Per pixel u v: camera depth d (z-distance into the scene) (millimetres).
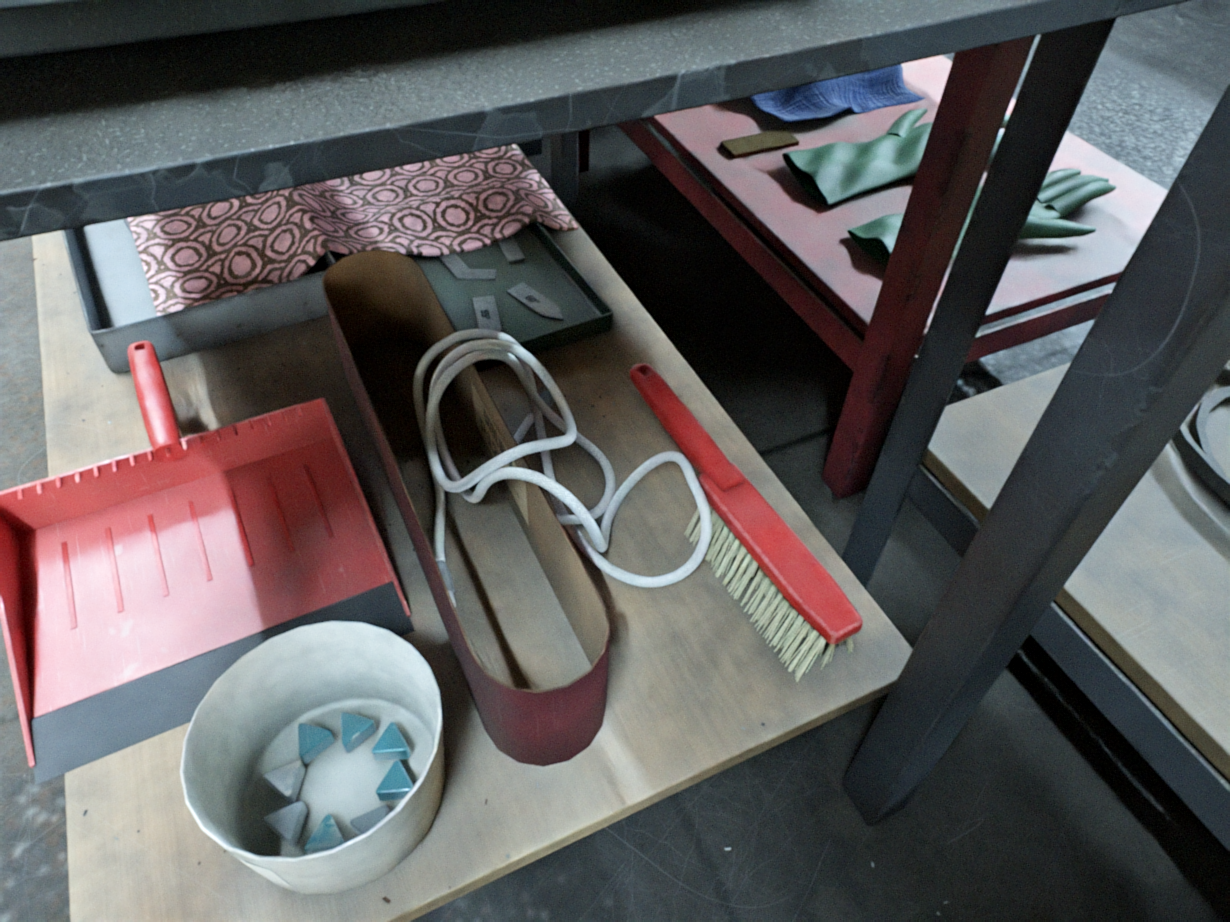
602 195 1370
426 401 792
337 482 720
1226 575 637
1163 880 703
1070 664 637
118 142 177
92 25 170
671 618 644
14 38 166
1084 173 1034
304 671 558
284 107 189
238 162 177
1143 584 629
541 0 233
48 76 195
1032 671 824
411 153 192
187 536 679
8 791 726
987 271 594
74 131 179
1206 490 691
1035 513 441
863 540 836
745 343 1136
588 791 557
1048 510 433
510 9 229
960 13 234
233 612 634
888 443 753
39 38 168
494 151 1089
